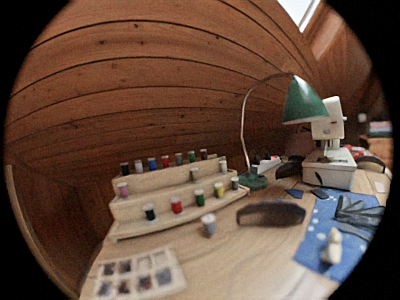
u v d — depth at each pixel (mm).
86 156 417
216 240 157
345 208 87
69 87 160
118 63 192
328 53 226
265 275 72
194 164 330
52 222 268
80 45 102
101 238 695
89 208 681
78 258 325
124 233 154
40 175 280
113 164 582
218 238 161
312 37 241
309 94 148
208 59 270
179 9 129
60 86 138
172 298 60
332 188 168
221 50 250
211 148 878
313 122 211
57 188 417
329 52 218
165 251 128
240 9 140
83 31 81
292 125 1131
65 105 187
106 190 772
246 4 125
